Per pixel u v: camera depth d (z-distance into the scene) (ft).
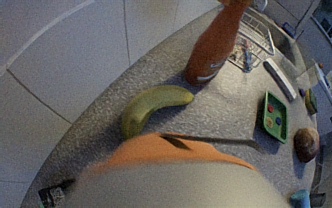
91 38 0.415
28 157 0.352
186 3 0.827
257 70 0.971
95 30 0.406
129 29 0.567
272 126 0.726
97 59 0.518
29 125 0.325
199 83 0.741
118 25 0.490
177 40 0.966
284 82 0.905
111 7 0.388
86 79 0.529
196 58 0.612
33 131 0.354
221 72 0.875
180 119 0.684
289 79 1.052
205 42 0.528
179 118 0.686
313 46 2.711
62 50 0.332
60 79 0.392
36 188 0.387
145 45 0.791
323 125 2.748
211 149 0.208
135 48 0.721
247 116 0.746
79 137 0.571
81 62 0.445
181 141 0.206
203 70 0.637
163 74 0.796
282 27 2.199
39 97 0.332
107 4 0.362
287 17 1.870
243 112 0.755
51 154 0.500
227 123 0.707
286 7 1.682
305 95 0.997
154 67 0.812
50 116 0.424
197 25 1.127
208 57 0.559
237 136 0.679
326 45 2.020
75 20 0.303
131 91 0.719
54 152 0.509
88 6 0.305
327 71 2.607
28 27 0.188
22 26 0.165
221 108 0.745
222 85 0.823
